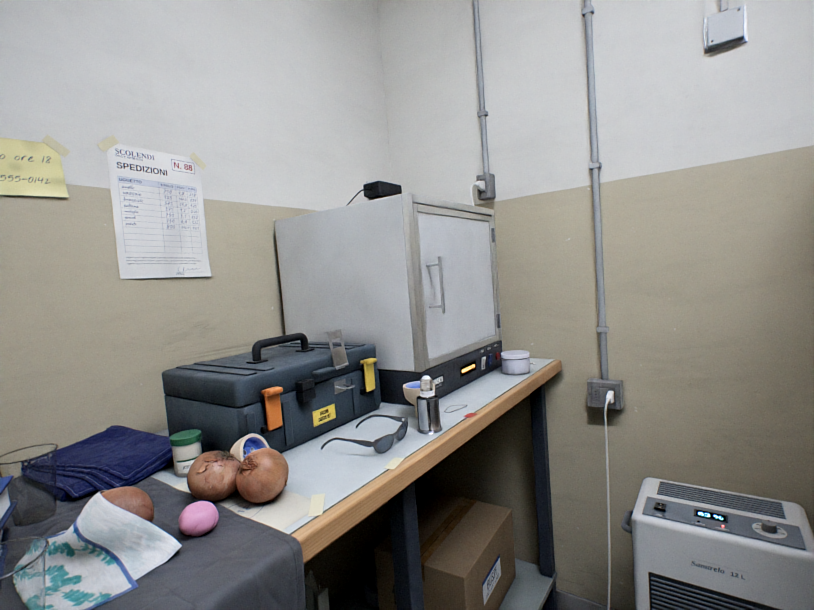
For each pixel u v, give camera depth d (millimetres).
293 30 1379
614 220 1325
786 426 1142
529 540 1592
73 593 462
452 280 1163
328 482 683
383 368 1085
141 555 512
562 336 1450
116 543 506
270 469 616
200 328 1109
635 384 1338
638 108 1260
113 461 755
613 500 1409
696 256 1216
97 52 936
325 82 1488
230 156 1189
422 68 1648
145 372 1000
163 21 1051
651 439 1328
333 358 916
